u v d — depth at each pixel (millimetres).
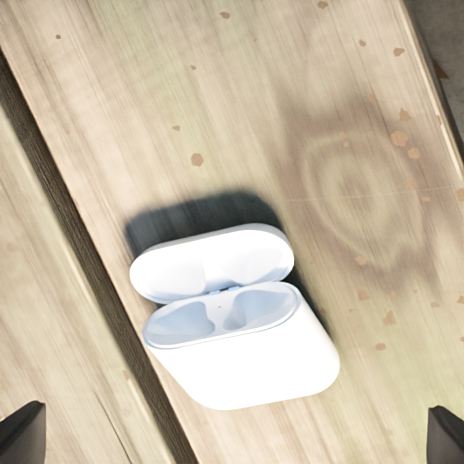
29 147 342
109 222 341
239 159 328
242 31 314
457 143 324
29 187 340
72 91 327
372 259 333
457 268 330
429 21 1026
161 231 340
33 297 354
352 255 333
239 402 336
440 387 345
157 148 330
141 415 364
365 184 325
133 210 339
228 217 335
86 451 373
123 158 333
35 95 330
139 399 363
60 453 375
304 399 354
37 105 331
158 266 337
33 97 330
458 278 331
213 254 327
